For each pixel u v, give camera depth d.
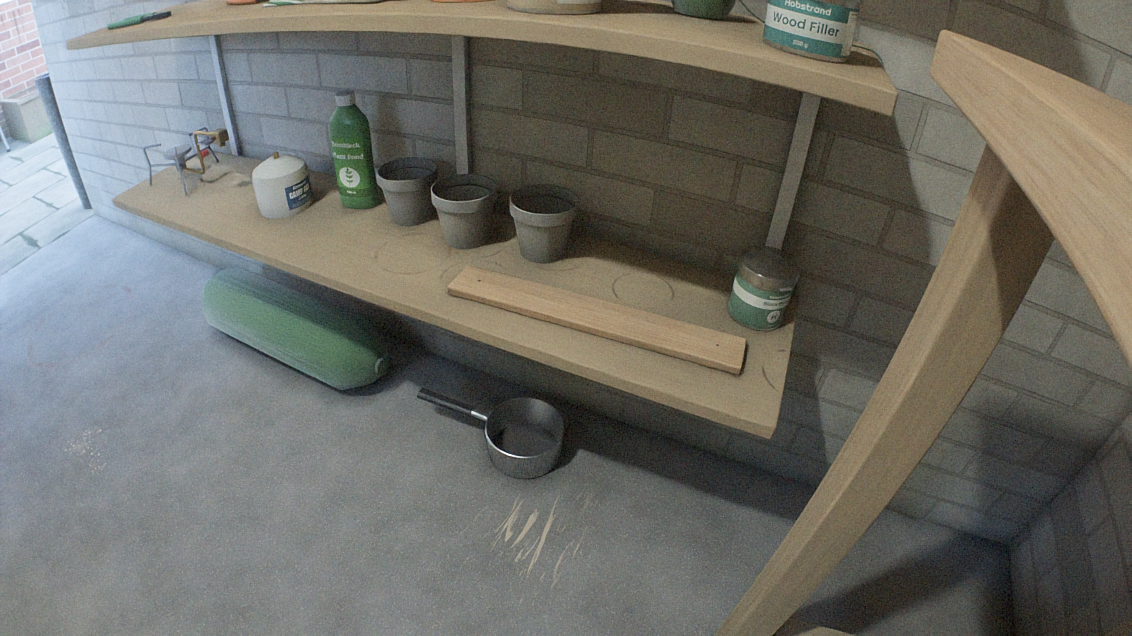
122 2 1.050
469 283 0.761
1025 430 0.747
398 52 0.855
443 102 0.881
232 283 1.201
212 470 0.980
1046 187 0.132
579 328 0.711
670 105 0.734
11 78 2.776
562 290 0.757
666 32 0.429
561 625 0.811
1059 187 0.123
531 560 0.900
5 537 0.760
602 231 0.904
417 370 1.240
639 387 0.650
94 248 1.618
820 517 0.451
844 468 0.432
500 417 1.091
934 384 0.328
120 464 0.956
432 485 1.007
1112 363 0.610
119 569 0.778
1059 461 0.740
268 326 1.129
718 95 0.697
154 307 1.369
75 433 0.997
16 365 1.138
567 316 0.714
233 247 0.863
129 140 1.385
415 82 0.878
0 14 2.481
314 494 0.967
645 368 0.666
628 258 0.853
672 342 0.684
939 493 0.901
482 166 0.926
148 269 1.517
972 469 0.838
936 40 0.527
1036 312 0.643
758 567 0.894
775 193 0.743
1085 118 0.115
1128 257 0.085
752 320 0.723
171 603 0.752
